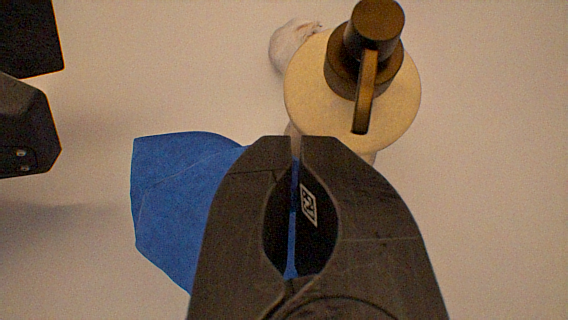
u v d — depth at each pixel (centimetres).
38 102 16.1
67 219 28.5
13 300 27.2
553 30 31.0
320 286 8.9
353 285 9.0
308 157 13.5
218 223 10.4
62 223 28.4
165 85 30.9
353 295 8.8
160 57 31.5
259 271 9.2
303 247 15.7
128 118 30.3
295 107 16.9
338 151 14.0
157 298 26.9
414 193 28.2
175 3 32.7
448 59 30.7
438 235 27.4
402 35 31.3
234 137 29.6
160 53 31.6
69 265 27.7
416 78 17.0
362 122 11.8
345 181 12.1
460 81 30.2
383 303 8.6
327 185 11.9
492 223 27.5
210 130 29.8
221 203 11.1
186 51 31.6
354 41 12.5
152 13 32.6
